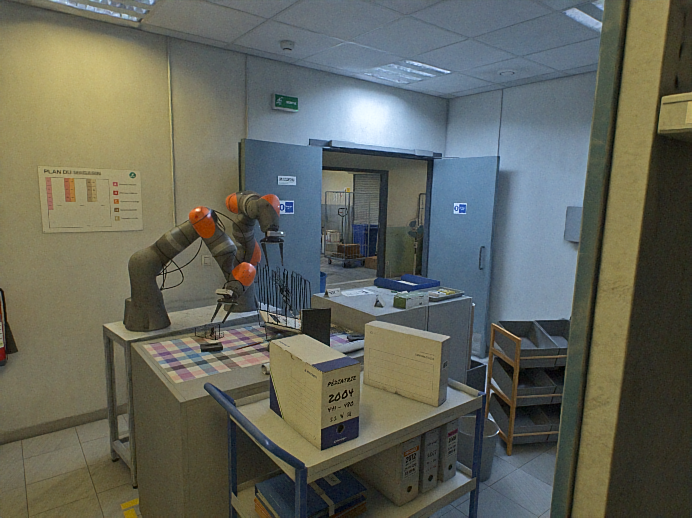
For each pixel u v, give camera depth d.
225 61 3.400
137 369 2.095
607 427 0.407
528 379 3.131
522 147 4.285
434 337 1.680
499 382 3.032
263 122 3.655
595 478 0.419
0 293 2.761
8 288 2.782
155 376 1.835
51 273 2.909
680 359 0.490
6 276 2.768
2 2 2.580
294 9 2.620
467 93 4.646
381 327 1.790
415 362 1.710
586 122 3.807
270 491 1.550
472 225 4.559
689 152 0.418
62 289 2.959
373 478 1.741
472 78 4.052
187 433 1.616
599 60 0.384
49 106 2.780
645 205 0.371
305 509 1.259
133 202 3.144
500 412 3.025
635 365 0.409
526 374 3.182
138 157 3.126
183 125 3.279
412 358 1.716
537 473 2.707
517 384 3.072
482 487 2.564
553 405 3.277
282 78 3.703
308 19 2.766
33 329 2.892
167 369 1.867
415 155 4.734
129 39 2.993
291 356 1.478
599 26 2.775
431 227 4.996
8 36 2.616
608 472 0.410
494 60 3.503
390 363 1.779
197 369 1.875
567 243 4.013
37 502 2.356
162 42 3.118
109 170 3.026
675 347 0.474
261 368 1.856
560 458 0.439
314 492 1.551
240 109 3.523
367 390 1.807
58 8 2.687
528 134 4.227
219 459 1.709
